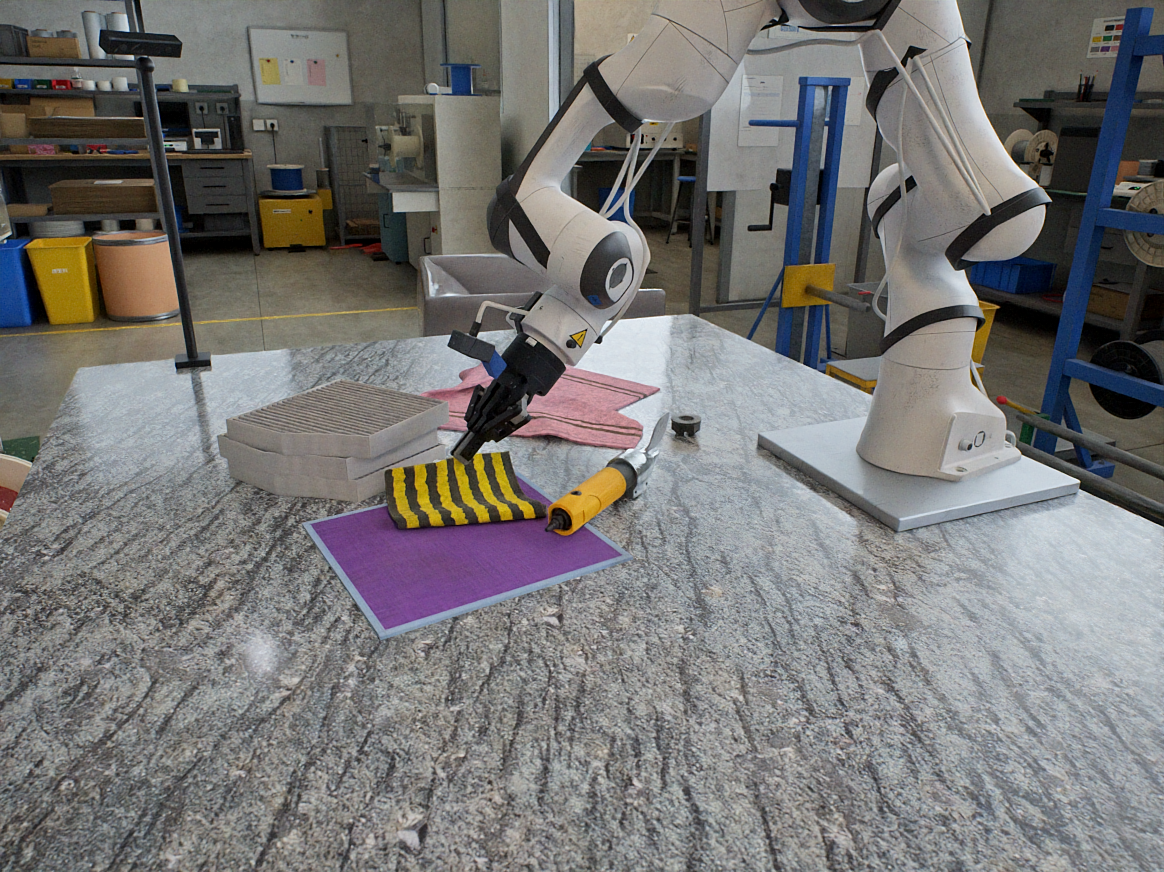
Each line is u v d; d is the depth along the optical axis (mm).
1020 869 558
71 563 902
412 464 1113
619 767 638
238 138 6971
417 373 1548
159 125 1434
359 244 7214
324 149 7602
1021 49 5388
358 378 1515
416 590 856
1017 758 654
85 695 705
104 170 7039
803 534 990
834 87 3285
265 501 1048
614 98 927
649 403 1414
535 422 1285
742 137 3807
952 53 926
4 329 4707
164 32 6871
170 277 4983
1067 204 4532
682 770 636
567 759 645
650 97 910
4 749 645
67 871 545
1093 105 4700
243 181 6788
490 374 1045
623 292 1031
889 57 934
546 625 810
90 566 897
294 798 605
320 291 5765
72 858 554
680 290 5989
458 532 973
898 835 583
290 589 862
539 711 695
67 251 4695
